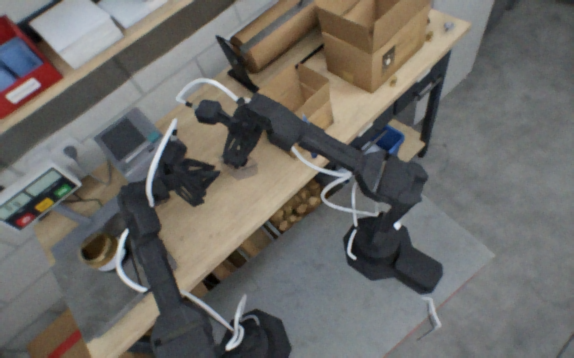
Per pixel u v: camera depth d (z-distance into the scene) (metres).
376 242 0.883
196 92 1.393
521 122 2.024
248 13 1.391
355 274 1.016
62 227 1.181
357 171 0.651
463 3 1.552
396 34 1.078
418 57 1.239
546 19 2.388
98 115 1.216
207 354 0.565
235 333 0.689
